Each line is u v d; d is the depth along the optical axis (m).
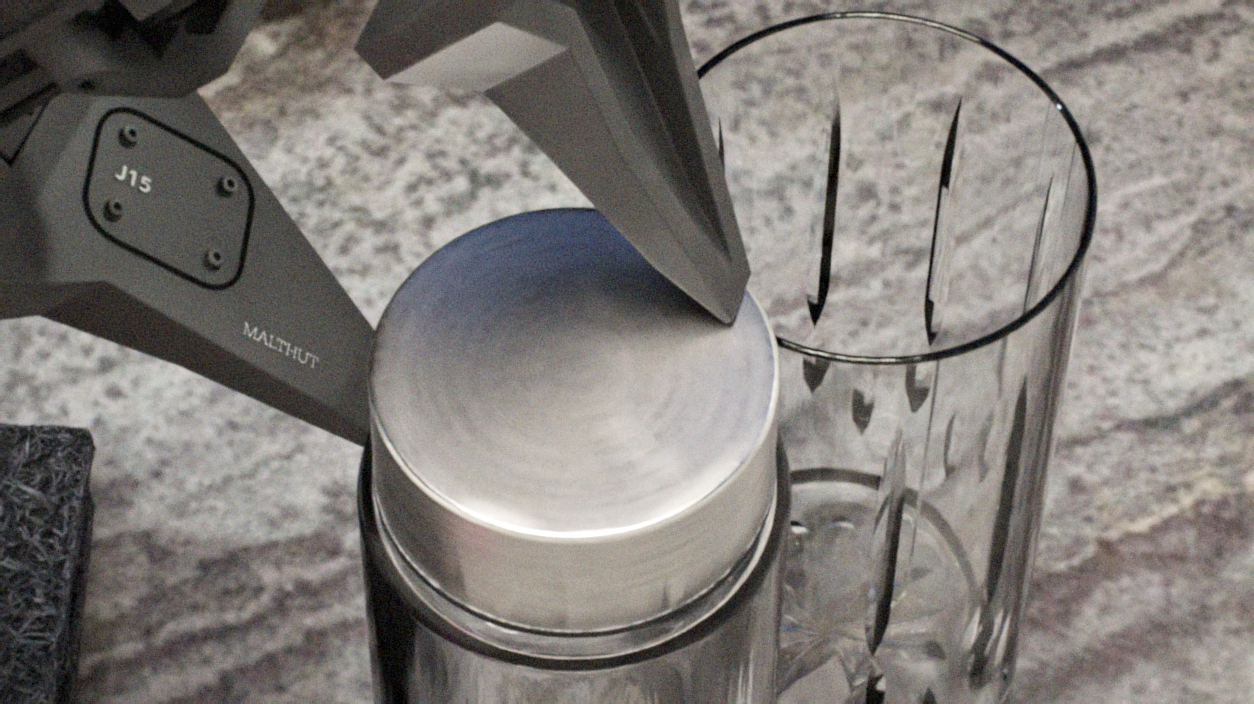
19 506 0.717
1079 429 0.768
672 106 0.524
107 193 0.554
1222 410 0.771
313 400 0.564
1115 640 0.738
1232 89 0.823
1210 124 0.817
